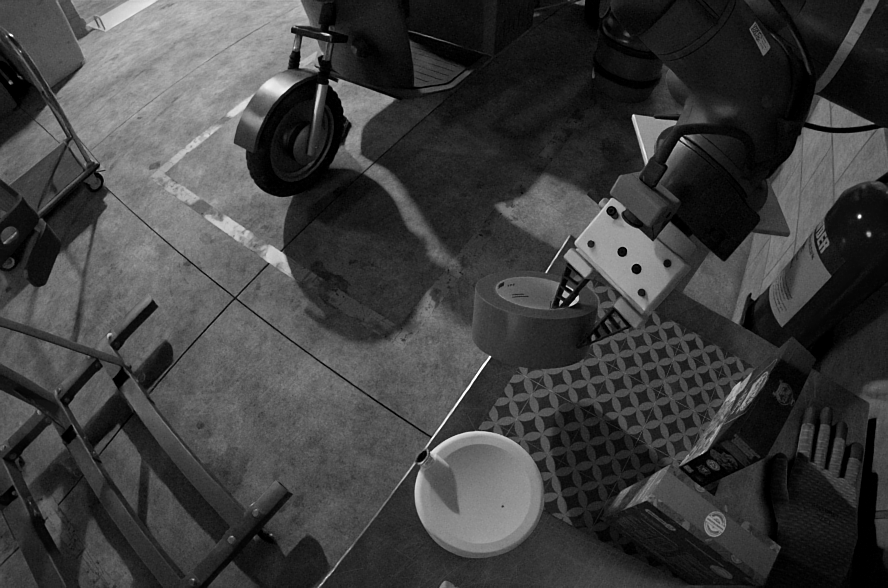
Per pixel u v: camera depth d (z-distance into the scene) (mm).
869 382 517
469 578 400
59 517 1111
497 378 518
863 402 472
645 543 384
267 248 1704
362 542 420
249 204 1831
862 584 369
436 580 399
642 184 291
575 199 1824
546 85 2265
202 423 1330
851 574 366
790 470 435
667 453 460
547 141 2017
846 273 540
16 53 1519
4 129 2355
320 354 1469
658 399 496
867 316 596
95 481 1074
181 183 1918
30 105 2504
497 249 1690
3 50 2354
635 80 2057
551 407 496
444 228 1745
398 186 1867
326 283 1616
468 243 1705
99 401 1347
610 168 1926
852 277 535
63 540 1074
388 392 1400
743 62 268
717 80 286
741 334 539
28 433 1141
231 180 1913
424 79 1783
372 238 1723
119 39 2942
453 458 253
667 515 312
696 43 269
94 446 1255
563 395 503
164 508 1167
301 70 1558
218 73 2432
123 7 3371
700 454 406
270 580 1076
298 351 1474
